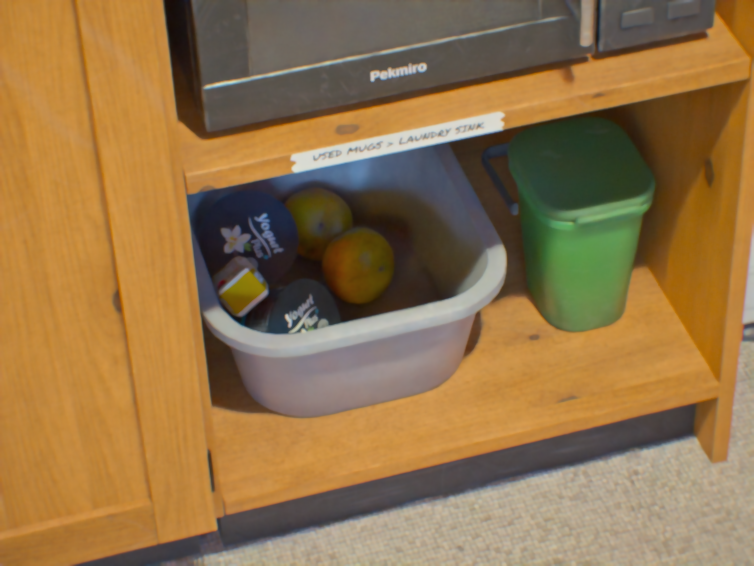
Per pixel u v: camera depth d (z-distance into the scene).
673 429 2.233
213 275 2.204
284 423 2.111
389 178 2.302
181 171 1.761
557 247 2.111
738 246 2.012
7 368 1.827
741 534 2.135
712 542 2.128
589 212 2.066
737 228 1.996
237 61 1.748
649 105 2.158
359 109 1.829
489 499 2.183
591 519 2.157
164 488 1.965
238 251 2.210
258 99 1.779
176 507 1.985
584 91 1.839
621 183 2.095
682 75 1.857
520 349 2.182
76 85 1.662
